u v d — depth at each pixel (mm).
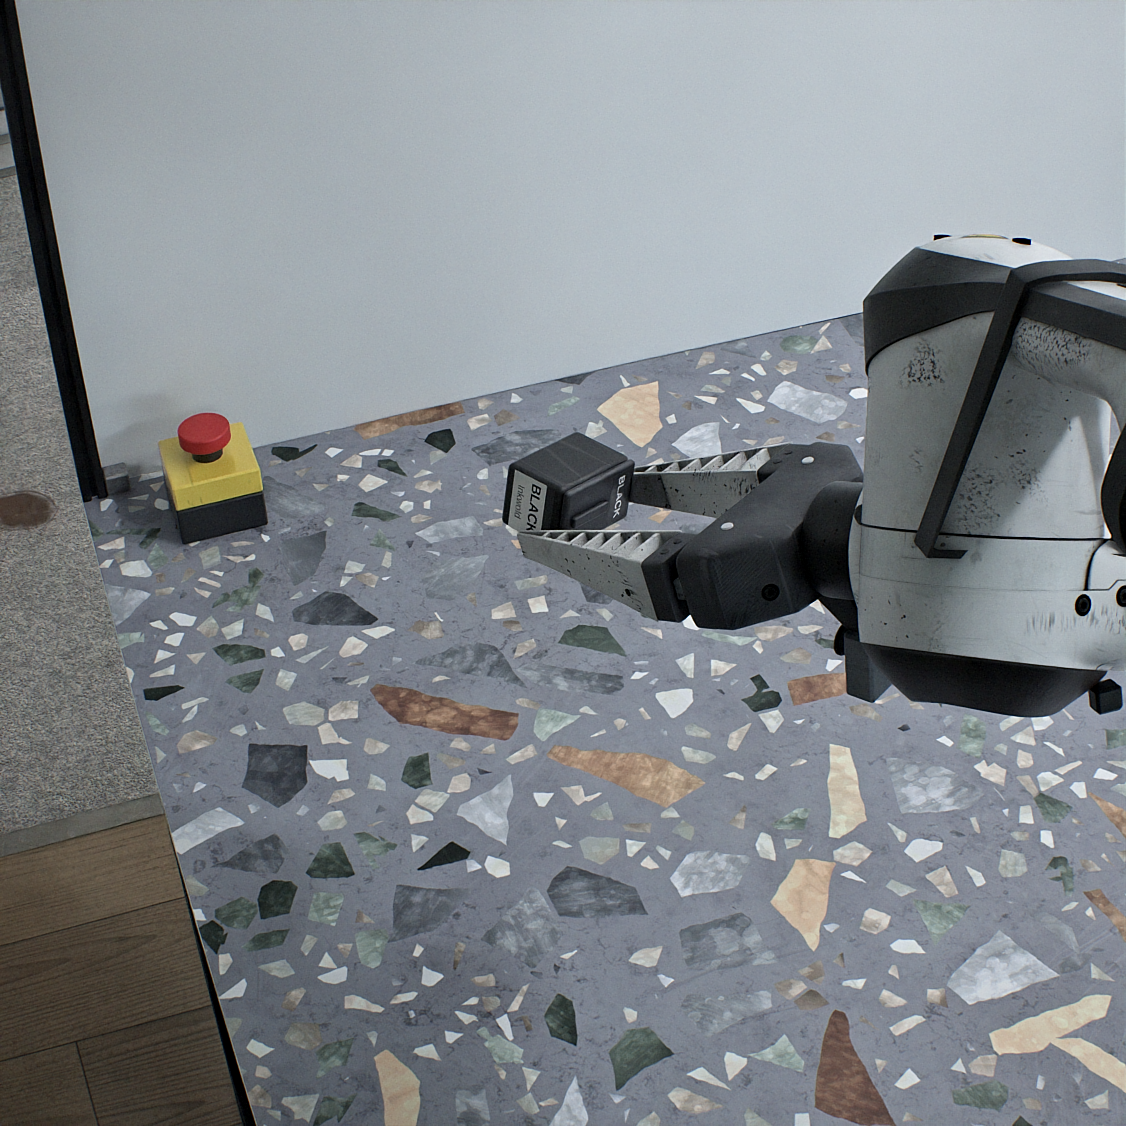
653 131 1633
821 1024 1210
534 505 1060
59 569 3057
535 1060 1200
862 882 1297
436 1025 1223
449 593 1535
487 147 1594
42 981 2437
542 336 1715
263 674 1474
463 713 1435
